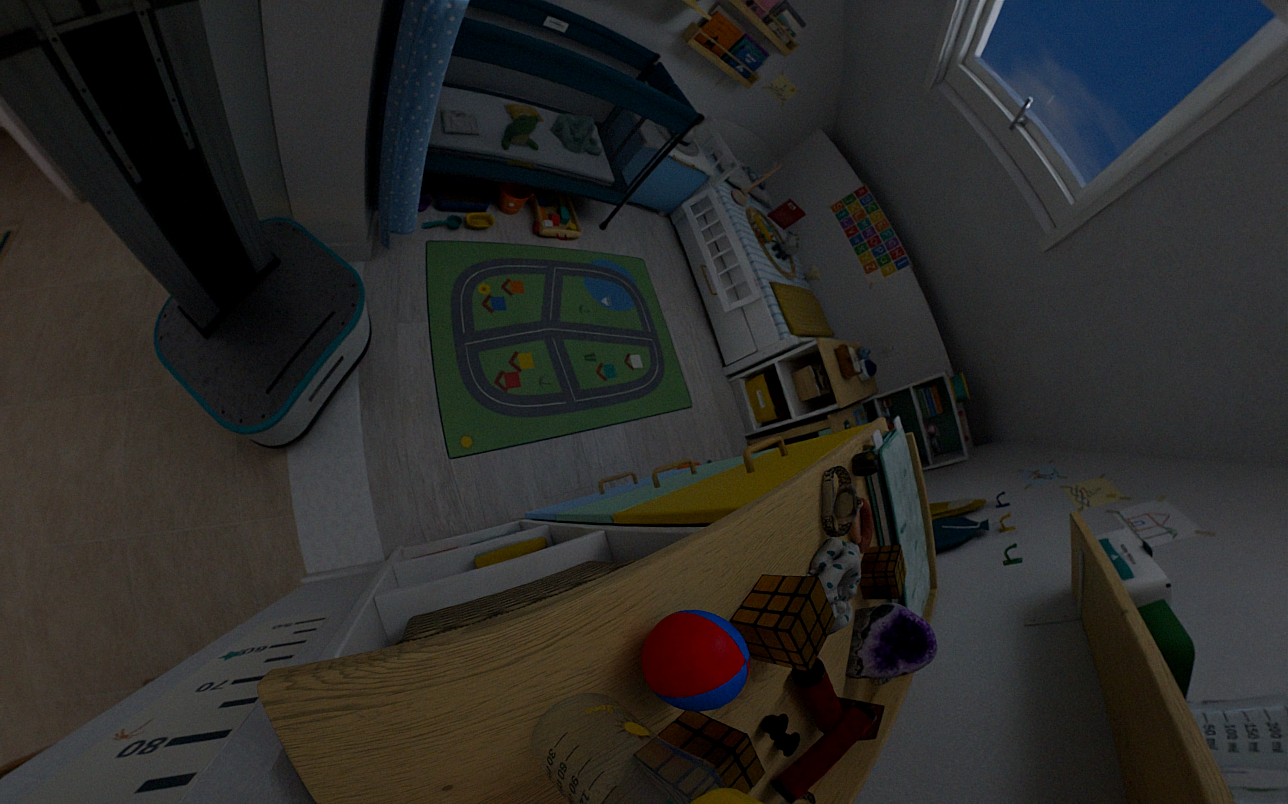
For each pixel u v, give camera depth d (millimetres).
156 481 292
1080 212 405
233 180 249
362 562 639
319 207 578
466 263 1082
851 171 1660
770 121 1662
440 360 945
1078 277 510
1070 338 616
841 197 1759
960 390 1251
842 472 380
